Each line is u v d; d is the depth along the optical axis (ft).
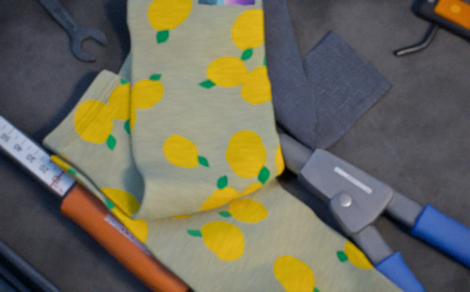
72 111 2.934
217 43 2.974
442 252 2.856
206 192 2.808
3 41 3.056
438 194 2.909
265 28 3.054
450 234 2.797
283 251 2.809
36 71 3.026
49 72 3.025
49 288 2.679
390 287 2.742
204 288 2.688
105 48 3.049
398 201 2.836
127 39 3.058
